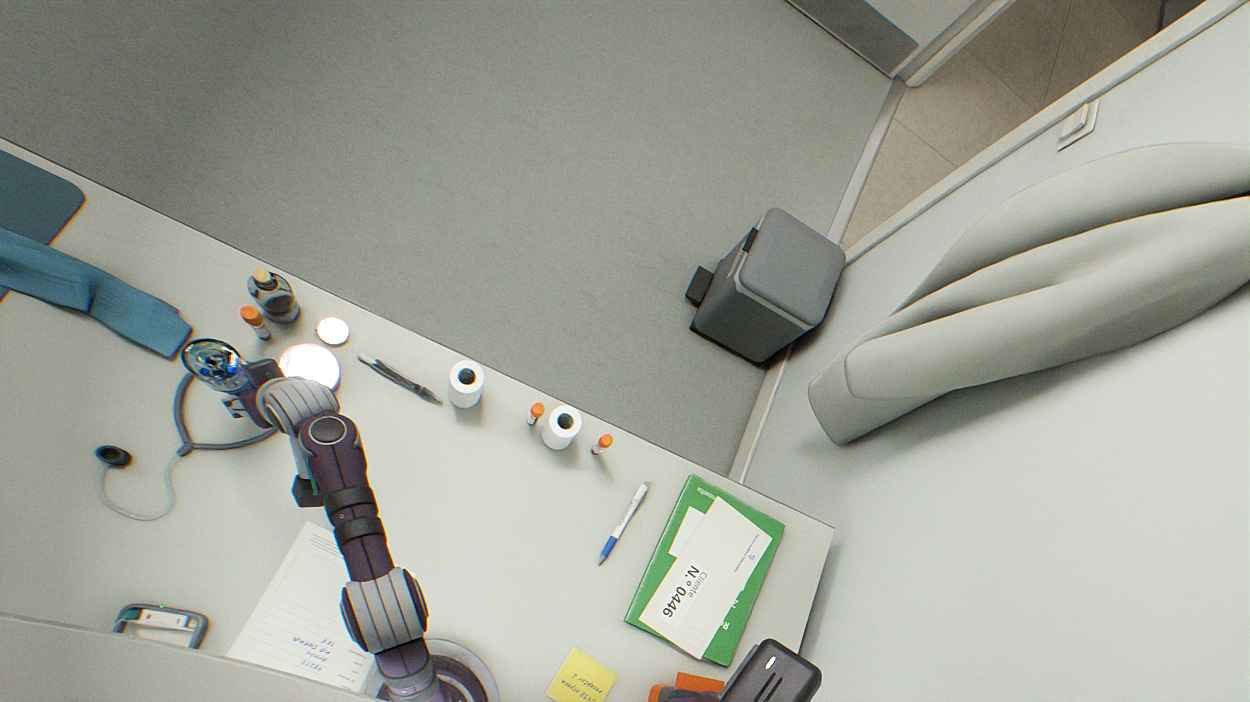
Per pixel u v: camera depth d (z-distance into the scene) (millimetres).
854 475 1325
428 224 1441
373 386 797
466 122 1488
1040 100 2785
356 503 483
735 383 1921
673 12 1815
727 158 1917
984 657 872
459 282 1485
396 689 528
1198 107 913
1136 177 742
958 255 949
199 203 1197
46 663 359
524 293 1580
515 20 1554
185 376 678
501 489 897
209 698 397
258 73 1257
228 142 1225
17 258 606
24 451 616
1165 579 702
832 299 1811
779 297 1617
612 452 994
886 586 1102
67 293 627
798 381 1769
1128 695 688
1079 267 829
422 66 1430
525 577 913
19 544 611
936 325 963
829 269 1698
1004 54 2670
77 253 642
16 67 1087
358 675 776
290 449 739
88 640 368
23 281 618
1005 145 1329
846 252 1836
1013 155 1314
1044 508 883
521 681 902
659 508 1034
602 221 1698
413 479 827
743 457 1852
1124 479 794
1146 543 738
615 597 989
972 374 966
